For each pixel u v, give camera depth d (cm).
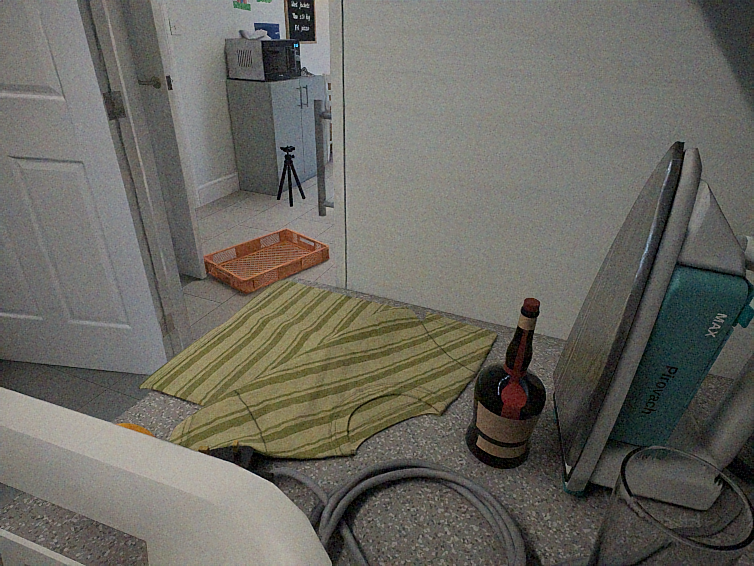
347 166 63.4
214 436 44.5
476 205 58.9
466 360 56.5
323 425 46.6
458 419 48.7
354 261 69.8
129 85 143.9
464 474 42.7
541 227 57.0
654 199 32.2
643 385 36.4
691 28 43.7
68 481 19.8
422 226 63.0
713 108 45.7
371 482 40.3
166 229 170.2
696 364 34.6
